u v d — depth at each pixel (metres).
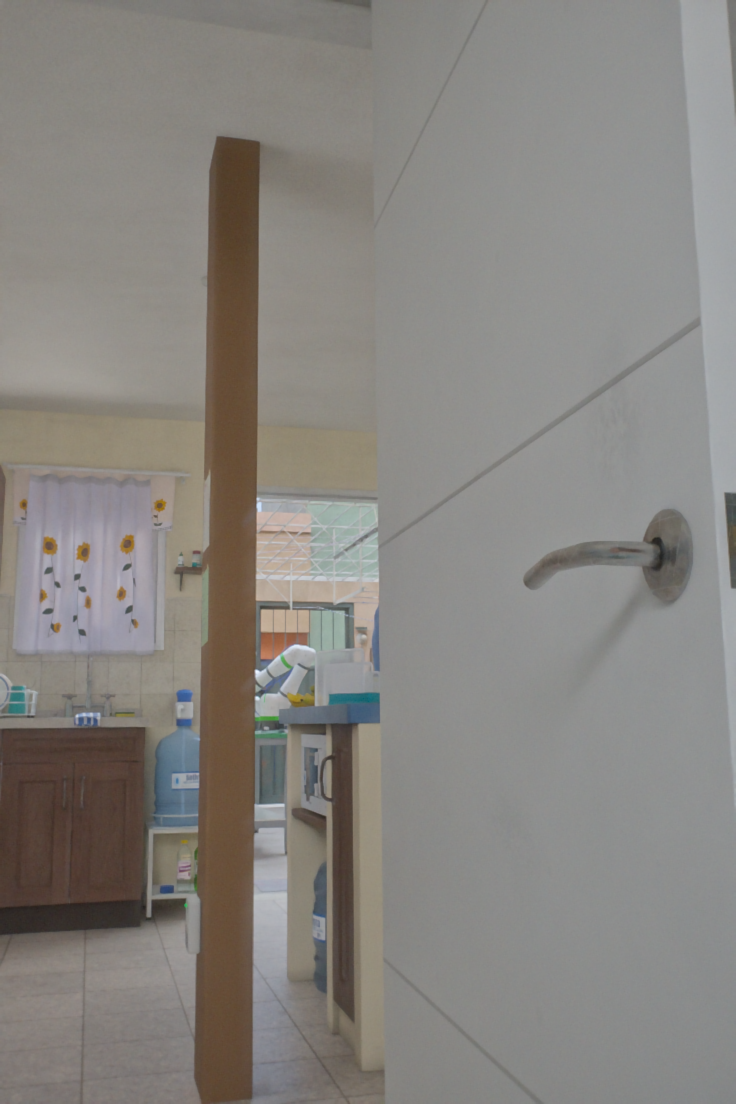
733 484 0.644
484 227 1.084
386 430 1.486
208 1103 2.415
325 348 4.446
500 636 1.004
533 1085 0.893
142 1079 2.584
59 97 2.646
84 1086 2.539
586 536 0.819
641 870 0.717
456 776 1.126
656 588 0.691
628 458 0.753
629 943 0.731
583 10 0.852
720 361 0.657
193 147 2.883
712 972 0.627
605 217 0.801
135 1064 2.698
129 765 4.576
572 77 0.871
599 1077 0.771
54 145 2.865
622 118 0.777
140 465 5.381
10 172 3.003
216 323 2.736
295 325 4.185
